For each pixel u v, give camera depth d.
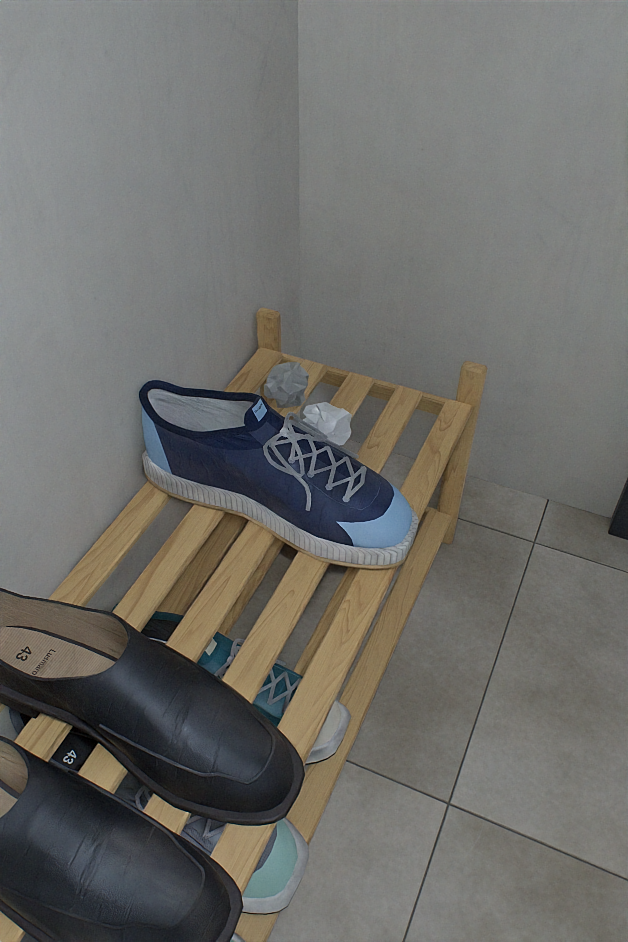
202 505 0.809
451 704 0.933
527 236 0.925
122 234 0.692
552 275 0.943
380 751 0.891
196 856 0.533
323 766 0.816
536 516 1.146
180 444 0.767
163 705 0.573
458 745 0.897
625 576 1.071
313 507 0.728
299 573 0.752
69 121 0.590
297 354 1.178
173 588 0.974
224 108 0.785
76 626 0.652
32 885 0.497
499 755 0.889
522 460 1.143
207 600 0.729
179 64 0.695
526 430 1.106
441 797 0.855
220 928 0.520
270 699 0.788
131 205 0.691
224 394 0.785
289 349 1.142
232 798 0.570
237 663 0.682
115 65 0.619
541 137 0.848
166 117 0.701
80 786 0.534
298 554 0.769
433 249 0.985
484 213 0.928
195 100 0.735
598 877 0.799
